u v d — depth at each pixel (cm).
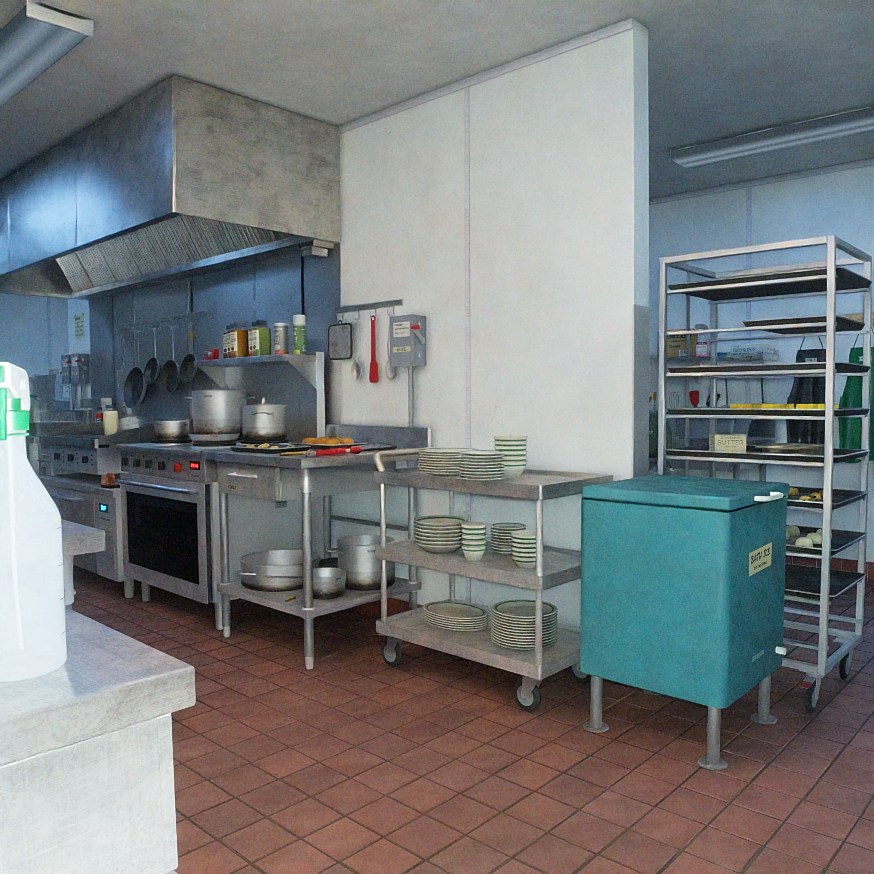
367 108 380.4
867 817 201.6
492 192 337.9
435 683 306.6
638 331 296.3
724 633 227.1
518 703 279.3
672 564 236.7
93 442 450.6
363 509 404.9
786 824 199.6
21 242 466.6
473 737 256.6
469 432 352.5
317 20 289.7
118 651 77.5
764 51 314.8
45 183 437.3
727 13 283.4
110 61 321.3
